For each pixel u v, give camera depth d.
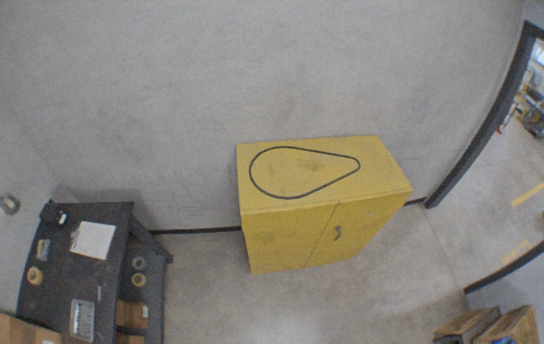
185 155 1.268
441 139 1.403
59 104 0.873
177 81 0.928
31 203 0.956
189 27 0.756
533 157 2.641
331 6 0.734
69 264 0.880
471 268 1.471
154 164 1.292
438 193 1.890
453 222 1.911
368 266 1.707
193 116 1.080
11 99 0.744
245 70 0.933
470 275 1.420
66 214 1.087
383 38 0.839
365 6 0.727
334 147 1.190
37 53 0.637
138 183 1.407
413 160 1.552
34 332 0.411
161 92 0.956
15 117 0.833
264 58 0.899
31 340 0.361
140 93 0.939
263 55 0.888
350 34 0.830
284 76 0.973
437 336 1.086
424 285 1.480
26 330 0.364
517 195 2.012
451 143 1.455
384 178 1.021
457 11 0.673
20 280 0.676
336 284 1.620
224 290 1.616
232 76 0.948
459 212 1.993
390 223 2.006
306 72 0.965
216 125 1.139
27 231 0.868
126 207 1.191
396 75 0.991
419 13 0.724
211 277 1.697
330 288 1.599
